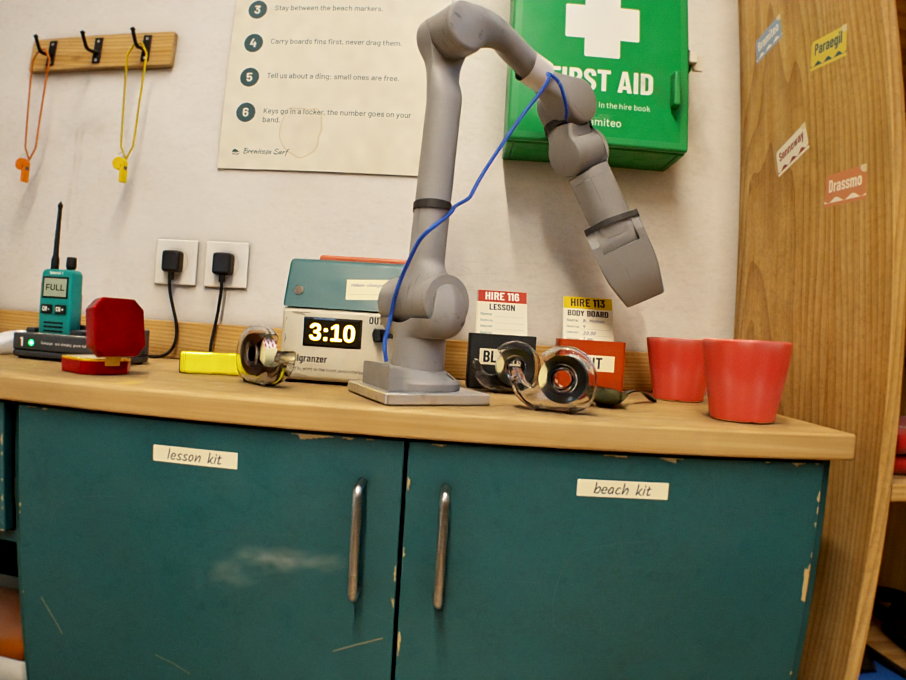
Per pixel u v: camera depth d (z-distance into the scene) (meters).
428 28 0.727
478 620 0.629
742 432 0.609
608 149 0.882
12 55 1.100
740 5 1.038
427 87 0.733
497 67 1.067
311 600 0.635
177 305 1.085
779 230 0.898
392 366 0.670
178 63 1.087
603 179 0.862
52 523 0.645
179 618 0.640
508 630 0.628
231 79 1.078
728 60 1.053
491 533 0.629
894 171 0.622
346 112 1.071
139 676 0.642
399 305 0.711
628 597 0.623
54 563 0.645
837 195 0.739
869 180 0.669
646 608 0.623
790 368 0.844
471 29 0.710
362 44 1.070
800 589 0.617
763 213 0.953
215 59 1.085
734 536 0.620
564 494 0.626
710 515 0.621
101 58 1.075
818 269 0.783
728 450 0.609
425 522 0.631
